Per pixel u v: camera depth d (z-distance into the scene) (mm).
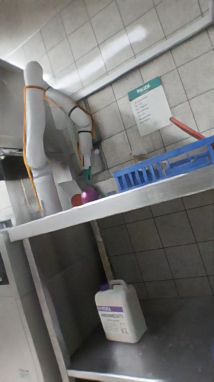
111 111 1520
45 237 1226
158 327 1115
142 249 1505
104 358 1004
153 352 949
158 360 895
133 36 1404
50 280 1173
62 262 1279
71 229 1423
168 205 1397
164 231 1424
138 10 1373
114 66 1482
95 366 970
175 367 837
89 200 911
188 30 1224
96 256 1564
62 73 1677
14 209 1892
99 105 1558
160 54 1338
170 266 1428
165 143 1371
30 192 1788
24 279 1049
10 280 1020
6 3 1880
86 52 1568
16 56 1878
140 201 721
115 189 1532
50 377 1011
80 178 1656
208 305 1168
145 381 822
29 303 1034
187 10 1248
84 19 1551
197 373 789
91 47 1546
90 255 1511
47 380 995
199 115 1271
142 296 1537
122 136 1499
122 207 753
